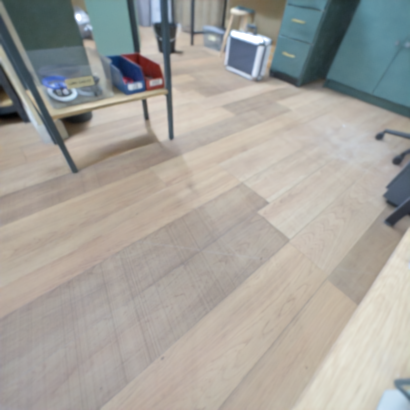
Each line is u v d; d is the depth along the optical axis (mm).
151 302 686
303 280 776
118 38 2224
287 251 853
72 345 595
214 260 802
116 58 1120
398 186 1004
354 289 768
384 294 534
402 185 991
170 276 748
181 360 592
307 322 682
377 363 435
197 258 802
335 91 2153
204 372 578
